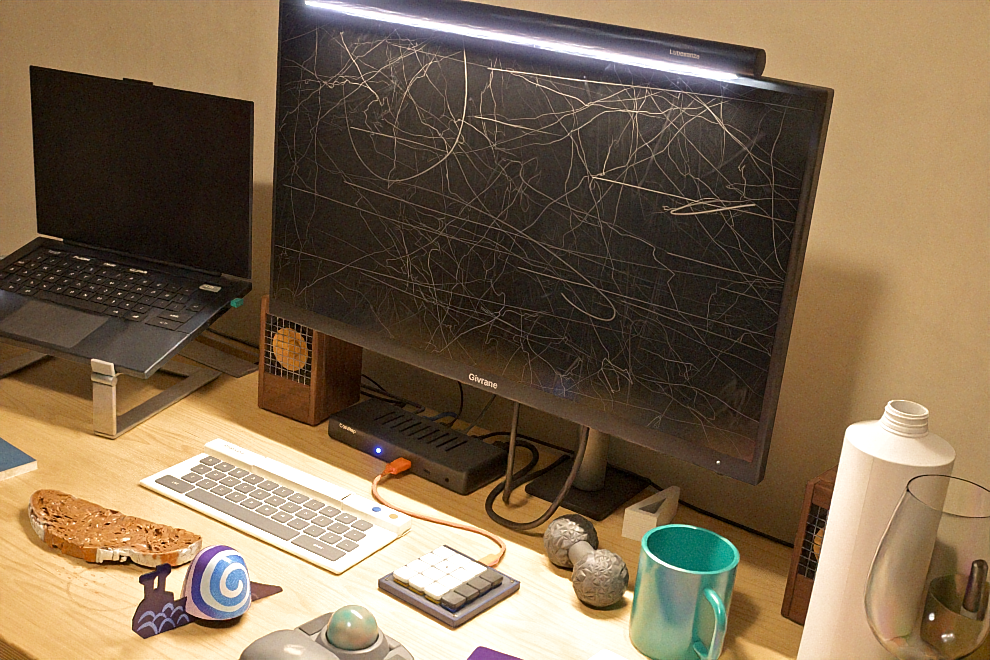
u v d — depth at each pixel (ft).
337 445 4.386
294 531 3.746
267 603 3.413
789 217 3.057
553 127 3.382
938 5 3.511
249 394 4.730
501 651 3.303
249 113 4.444
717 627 3.152
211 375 4.817
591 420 3.537
